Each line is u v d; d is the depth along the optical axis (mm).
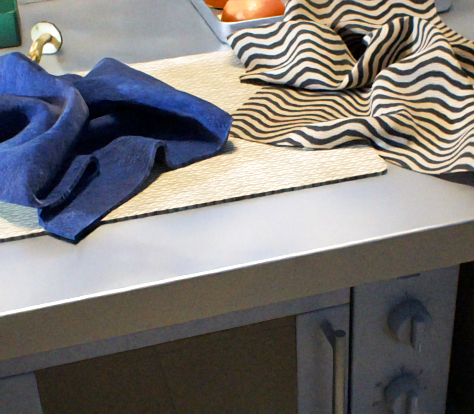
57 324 654
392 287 916
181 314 679
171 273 669
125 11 1119
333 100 878
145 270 674
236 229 713
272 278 685
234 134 831
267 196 751
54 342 661
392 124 793
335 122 801
